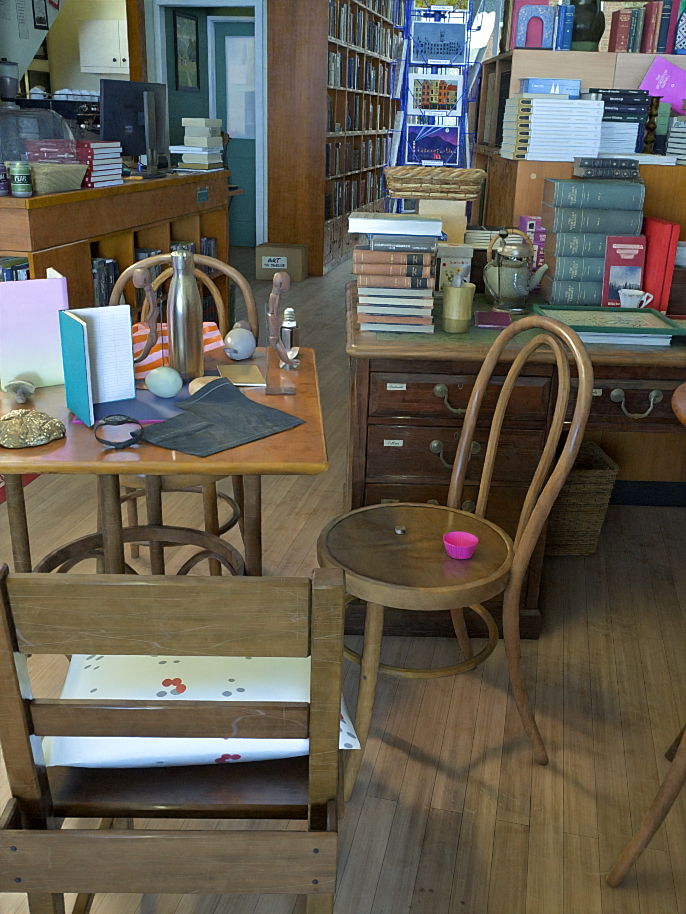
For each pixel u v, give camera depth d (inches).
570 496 105.09
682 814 68.49
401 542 70.74
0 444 56.97
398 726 77.33
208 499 85.02
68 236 130.67
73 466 54.62
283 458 56.20
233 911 58.93
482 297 102.91
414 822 66.86
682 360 79.73
